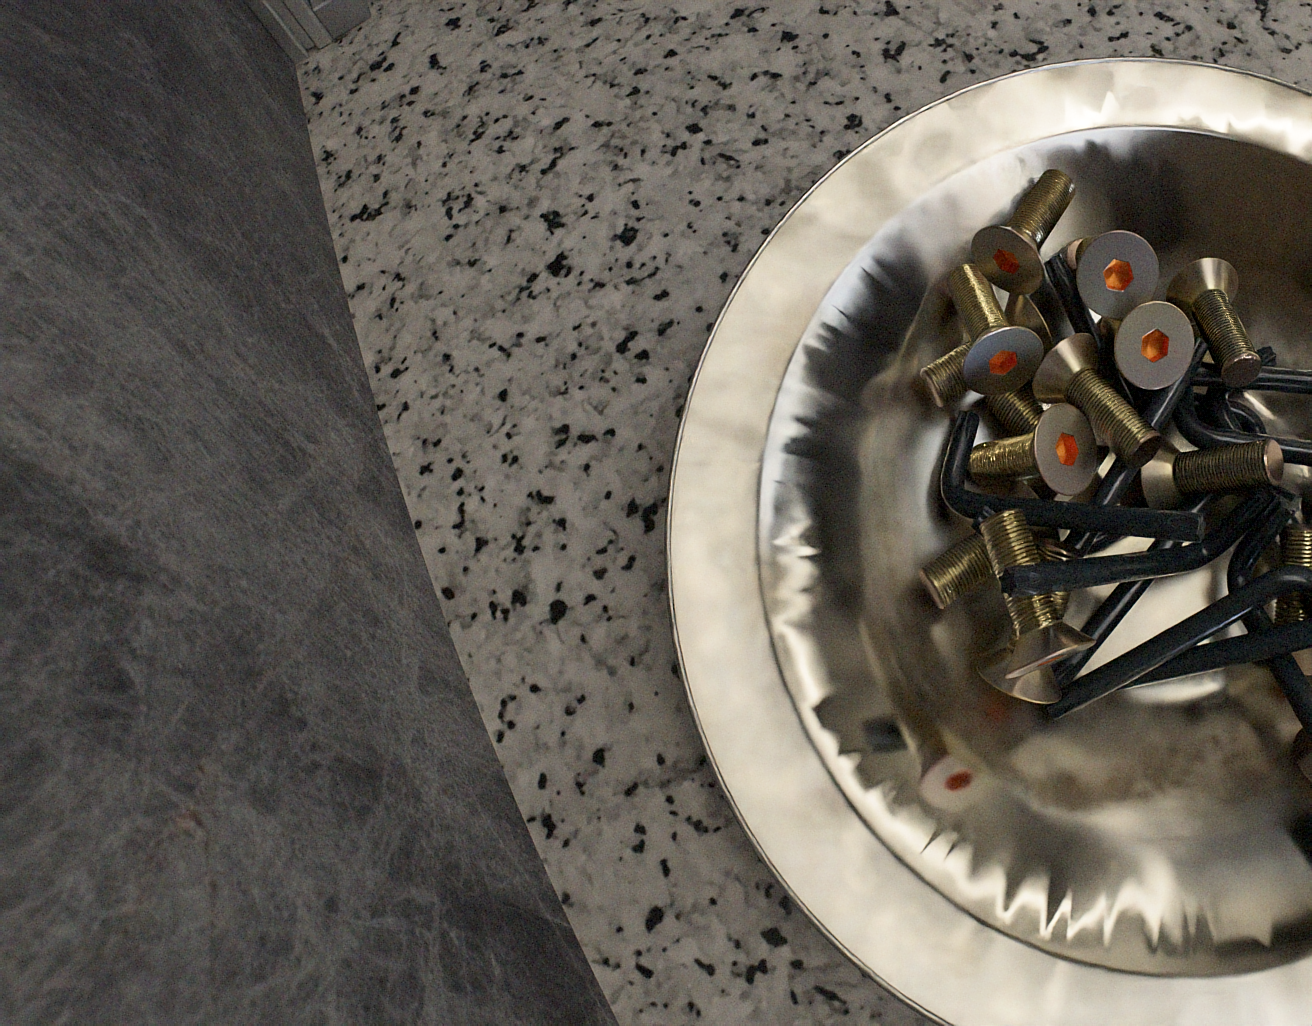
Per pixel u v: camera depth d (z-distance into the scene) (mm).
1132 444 300
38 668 147
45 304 193
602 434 383
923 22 484
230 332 283
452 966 217
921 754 280
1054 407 307
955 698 299
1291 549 298
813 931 298
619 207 435
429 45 491
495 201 439
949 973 234
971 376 315
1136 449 299
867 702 284
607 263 421
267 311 320
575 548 361
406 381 395
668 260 421
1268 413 356
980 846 262
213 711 185
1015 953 238
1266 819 275
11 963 122
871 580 311
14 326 181
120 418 202
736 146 450
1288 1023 224
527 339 404
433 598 347
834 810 257
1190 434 325
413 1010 191
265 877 172
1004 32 480
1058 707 295
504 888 269
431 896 228
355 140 462
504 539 362
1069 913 250
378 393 393
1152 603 325
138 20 308
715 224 429
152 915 143
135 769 155
